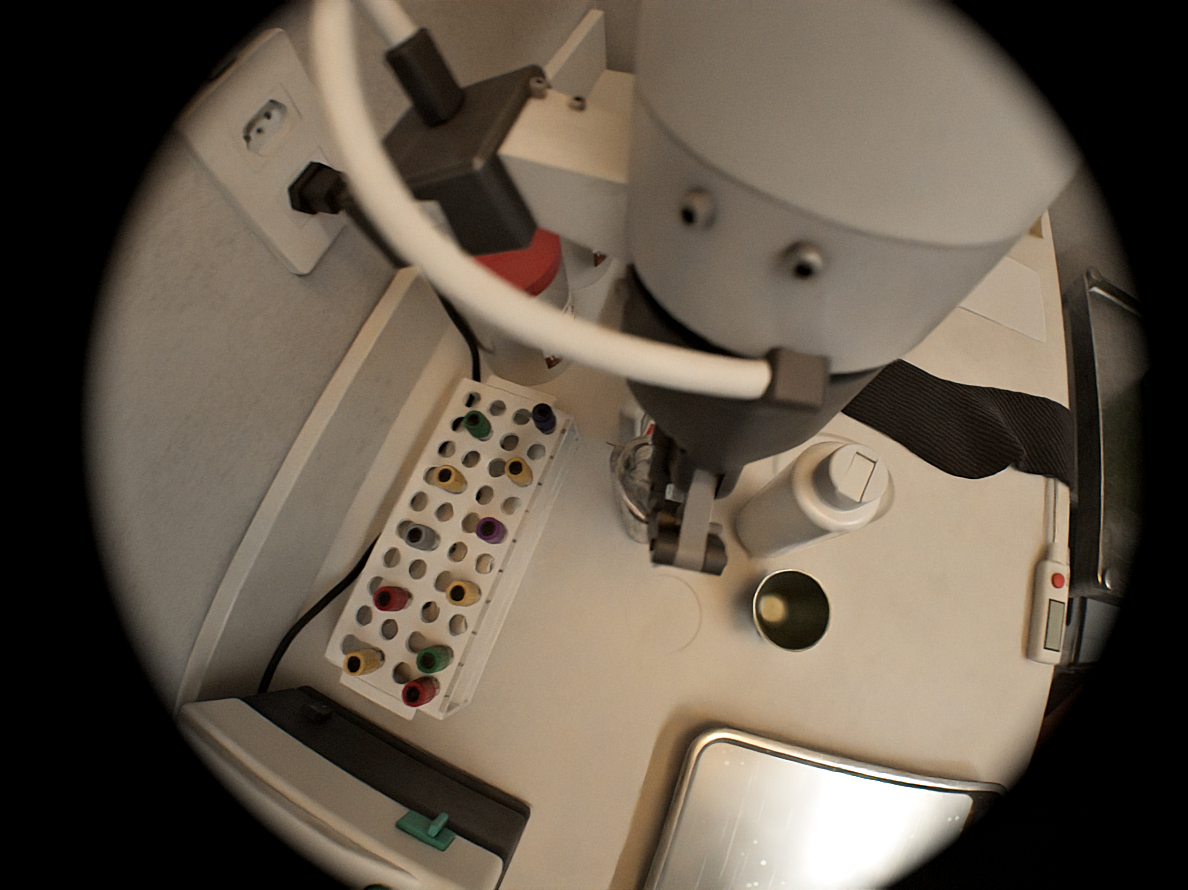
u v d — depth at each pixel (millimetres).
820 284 71
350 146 67
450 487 314
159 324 211
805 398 85
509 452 345
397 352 390
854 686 330
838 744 315
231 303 251
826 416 121
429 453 346
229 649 289
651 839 296
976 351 431
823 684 331
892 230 59
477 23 365
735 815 300
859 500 214
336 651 295
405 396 421
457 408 359
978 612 344
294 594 346
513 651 347
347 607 306
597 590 362
